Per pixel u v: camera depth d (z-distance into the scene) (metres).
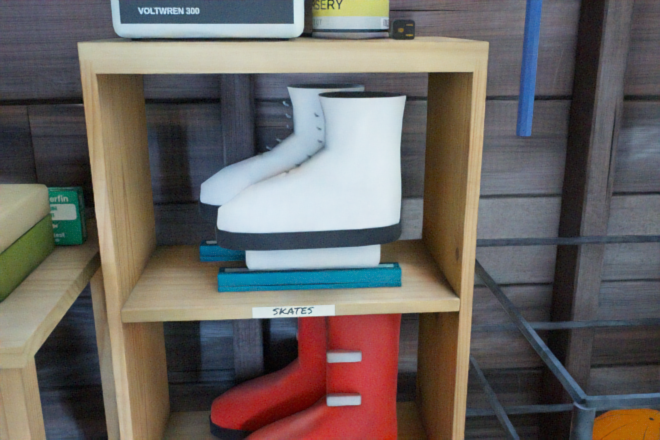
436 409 1.056
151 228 1.066
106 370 1.099
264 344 1.287
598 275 1.193
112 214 0.831
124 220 0.891
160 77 1.128
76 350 1.258
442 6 1.133
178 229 1.205
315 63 0.789
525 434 1.394
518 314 0.834
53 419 1.295
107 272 0.842
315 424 0.977
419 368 1.189
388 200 0.887
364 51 0.790
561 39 1.166
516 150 1.215
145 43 0.767
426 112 1.180
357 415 0.964
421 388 1.174
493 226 1.254
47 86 1.117
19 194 0.850
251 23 0.789
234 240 0.871
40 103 1.135
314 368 1.078
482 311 1.306
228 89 1.047
